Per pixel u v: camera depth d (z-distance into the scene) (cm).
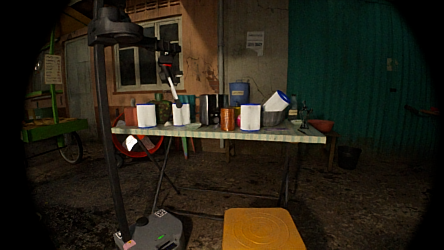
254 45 250.1
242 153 286.7
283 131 94.1
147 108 103.3
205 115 106.3
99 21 60.7
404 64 218.8
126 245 86.8
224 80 269.3
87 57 320.0
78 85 338.0
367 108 241.5
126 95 309.8
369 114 243.3
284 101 102.1
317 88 252.2
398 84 225.7
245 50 254.2
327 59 241.5
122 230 86.9
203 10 253.8
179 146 307.8
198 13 256.2
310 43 241.1
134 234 95.3
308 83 252.7
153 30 284.1
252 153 283.4
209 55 266.1
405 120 233.4
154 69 297.9
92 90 333.5
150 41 83.4
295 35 243.6
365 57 228.6
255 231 63.6
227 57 261.4
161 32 282.2
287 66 254.6
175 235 96.7
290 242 57.9
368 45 225.6
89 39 67.3
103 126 75.5
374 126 244.3
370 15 215.2
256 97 264.7
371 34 220.4
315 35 236.9
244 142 282.4
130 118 111.2
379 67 226.6
